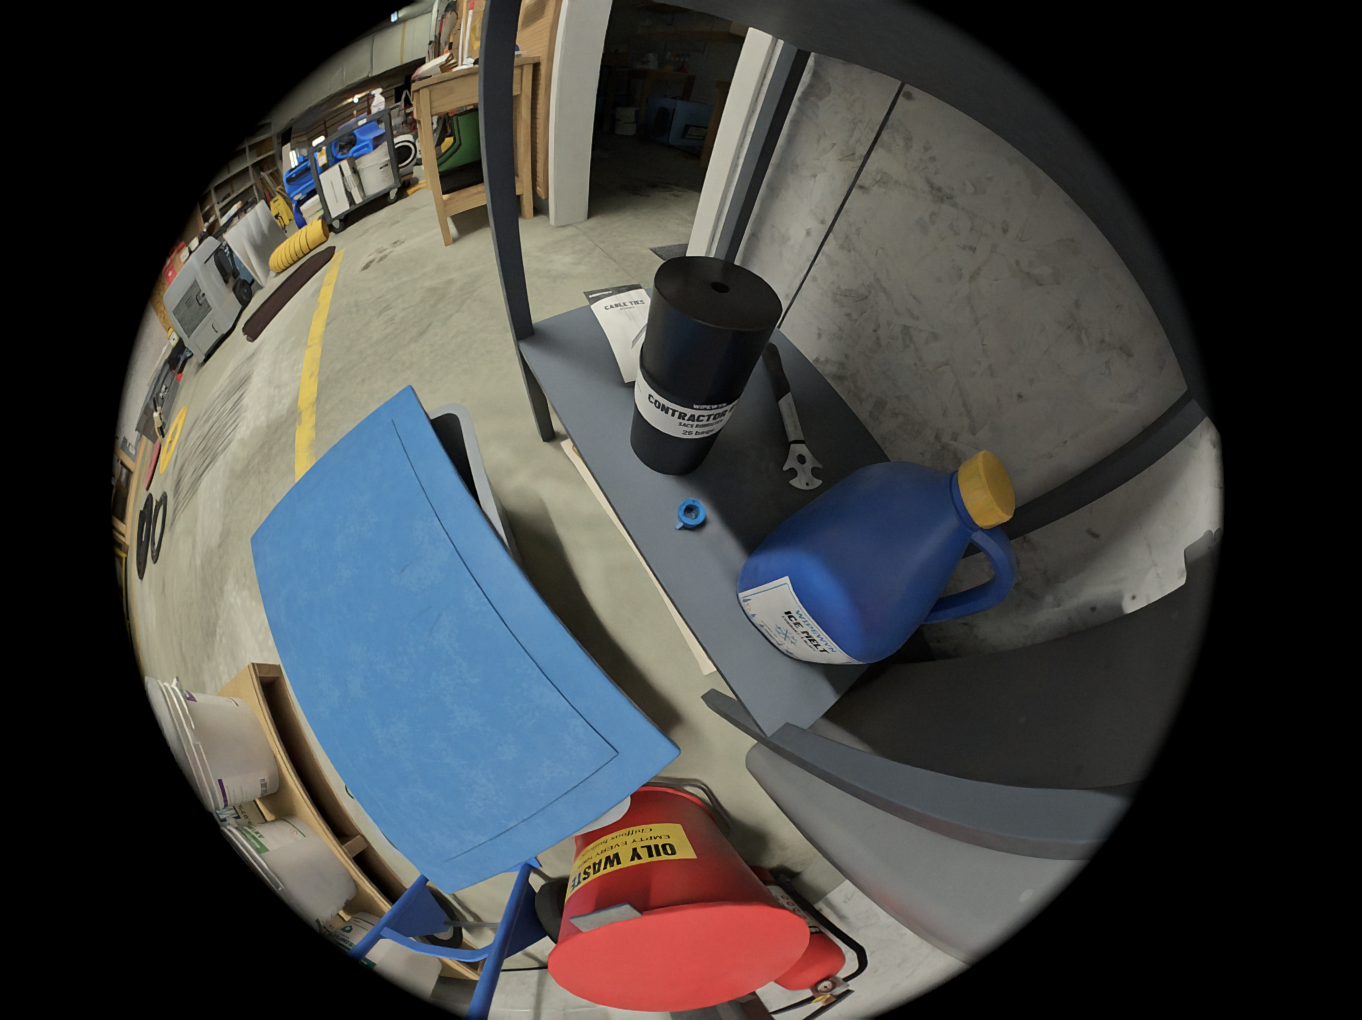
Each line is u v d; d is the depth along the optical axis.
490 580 0.336
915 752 0.264
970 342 0.309
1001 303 0.238
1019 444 0.301
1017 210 0.137
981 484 0.135
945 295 0.306
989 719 0.209
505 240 0.315
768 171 0.394
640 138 2.030
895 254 0.333
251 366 0.669
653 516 0.407
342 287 0.897
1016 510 0.317
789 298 0.543
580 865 0.288
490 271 0.989
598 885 0.225
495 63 0.093
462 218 1.161
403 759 0.231
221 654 0.302
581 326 0.506
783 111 0.264
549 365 0.466
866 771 0.179
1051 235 0.116
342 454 0.348
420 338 0.832
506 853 0.213
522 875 0.348
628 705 0.314
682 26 0.781
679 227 1.280
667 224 1.278
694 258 0.247
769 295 0.242
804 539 0.248
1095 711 0.075
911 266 0.324
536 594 0.342
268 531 0.276
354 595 0.288
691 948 0.124
